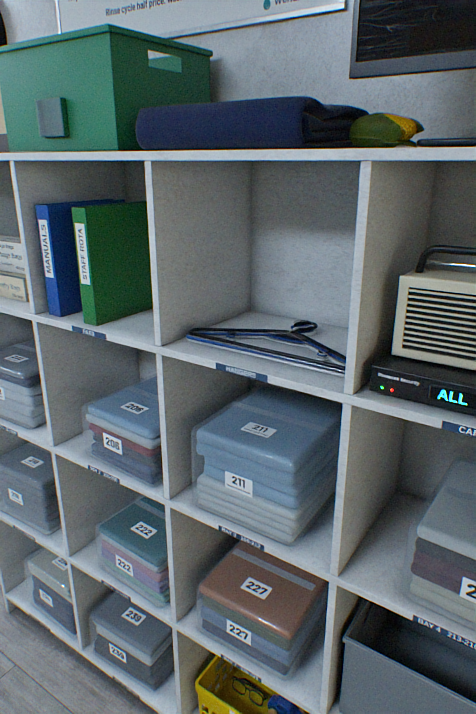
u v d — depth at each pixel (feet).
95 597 6.176
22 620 6.975
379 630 4.729
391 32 2.778
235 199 4.347
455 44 2.629
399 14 2.733
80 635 6.089
